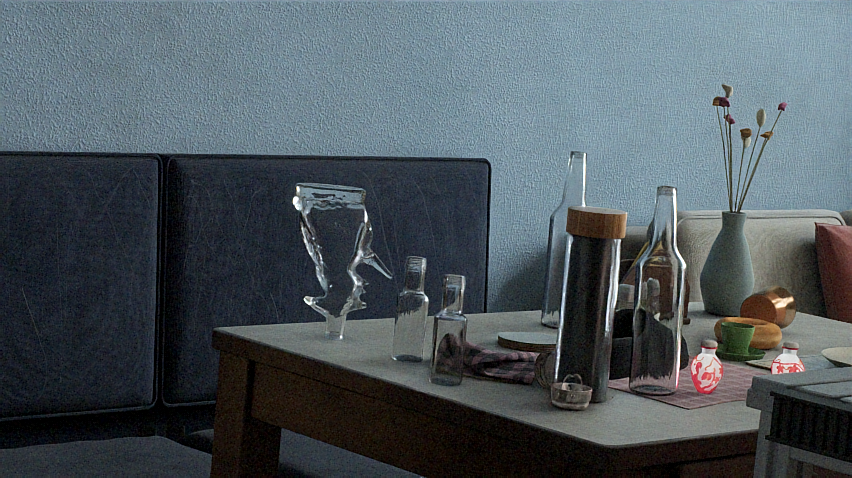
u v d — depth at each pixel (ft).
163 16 12.415
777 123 16.359
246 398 9.644
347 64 13.401
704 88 15.726
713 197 15.982
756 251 14.923
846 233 15.152
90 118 12.184
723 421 8.646
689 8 15.482
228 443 9.739
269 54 12.977
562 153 14.822
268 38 12.953
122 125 12.338
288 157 12.796
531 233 14.735
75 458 11.318
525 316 10.945
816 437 6.131
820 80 16.635
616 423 8.409
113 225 11.908
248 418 9.664
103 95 12.220
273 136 13.092
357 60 13.451
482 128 14.271
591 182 15.063
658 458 8.140
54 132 12.037
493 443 8.493
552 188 14.807
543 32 14.520
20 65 11.825
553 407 8.617
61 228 11.673
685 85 15.579
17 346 11.529
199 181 12.301
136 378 12.090
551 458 8.256
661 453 8.148
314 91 13.256
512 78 14.388
